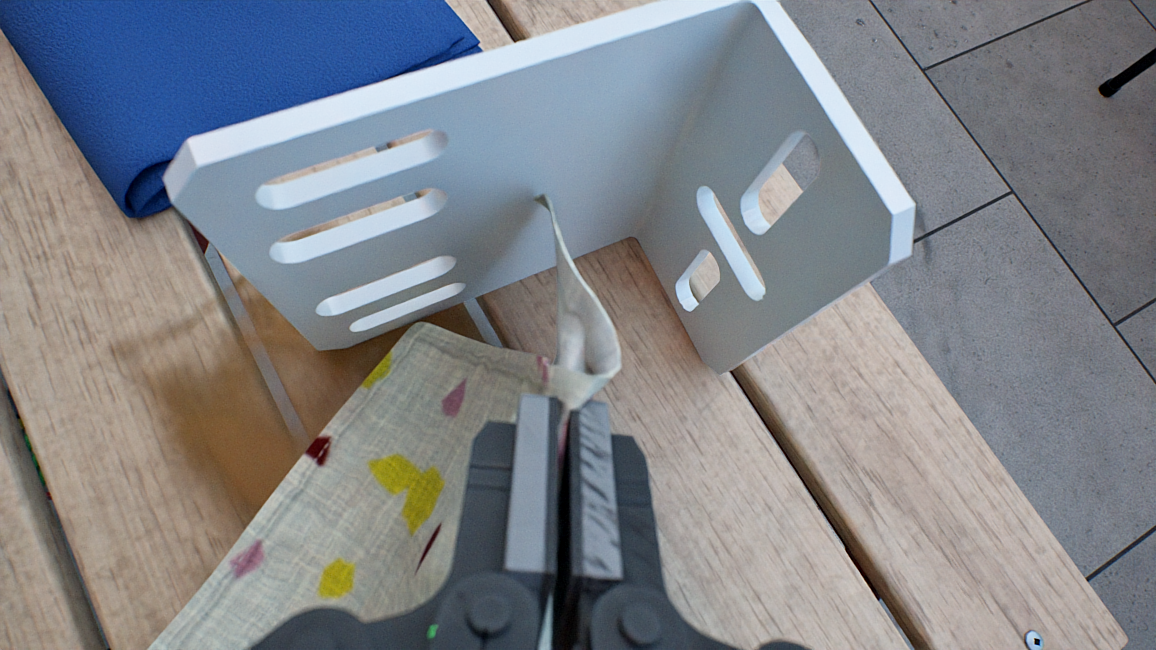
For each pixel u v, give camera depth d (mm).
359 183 135
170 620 190
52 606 187
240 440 208
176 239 225
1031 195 1190
